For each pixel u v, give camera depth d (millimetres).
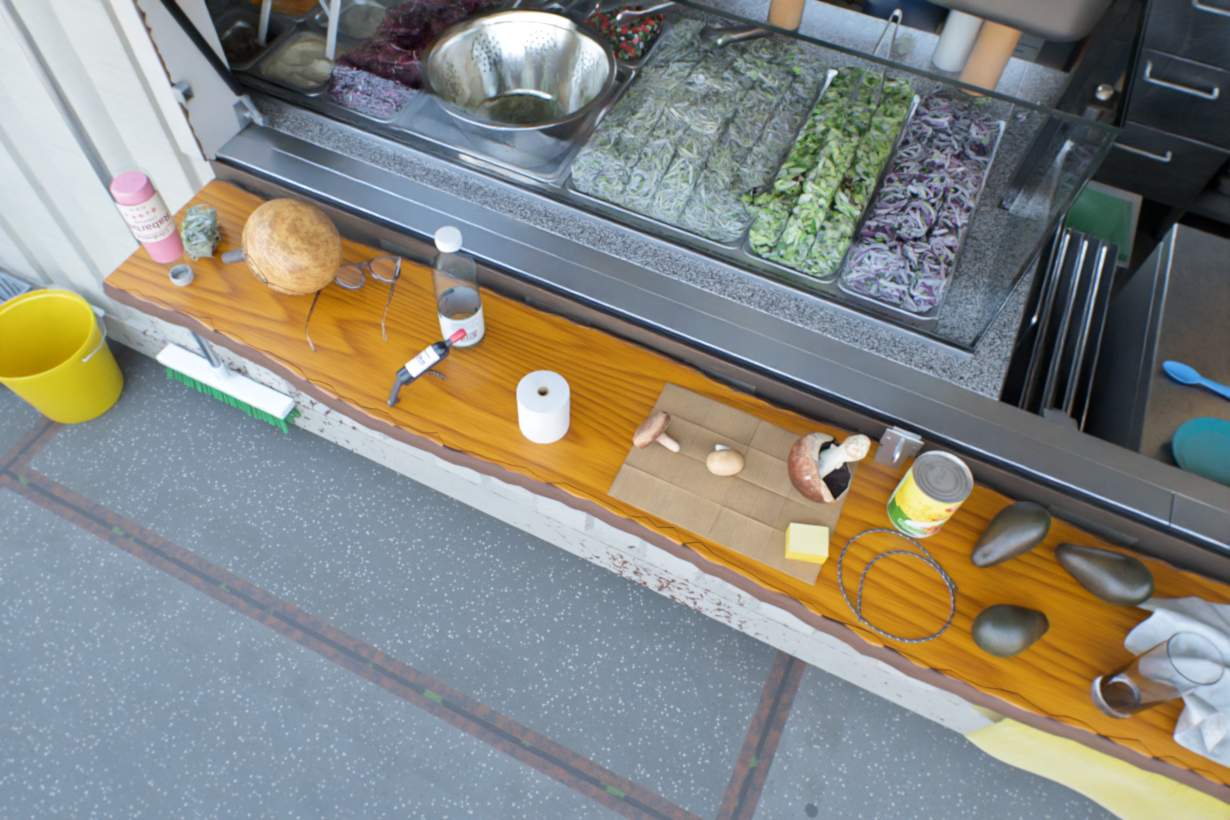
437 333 1313
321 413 2159
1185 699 972
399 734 1881
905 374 1273
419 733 1883
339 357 1283
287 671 1948
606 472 1190
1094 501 1177
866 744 1898
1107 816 1832
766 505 1164
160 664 1949
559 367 1284
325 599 2042
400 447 2112
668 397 1256
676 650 1999
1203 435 1279
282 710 1902
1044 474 1184
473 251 1380
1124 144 2550
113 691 1914
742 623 1988
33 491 2174
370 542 2124
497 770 1847
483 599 2053
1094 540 1154
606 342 1312
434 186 1458
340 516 2160
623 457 1203
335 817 1788
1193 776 997
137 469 2217
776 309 1331
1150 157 2504
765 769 1863
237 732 1874
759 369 1282
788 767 1867
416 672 1955
